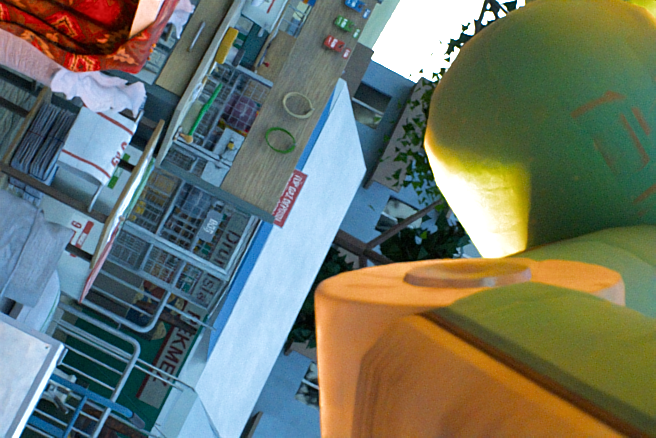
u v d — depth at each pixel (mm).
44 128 6201
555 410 63
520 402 66
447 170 120
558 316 77
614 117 114
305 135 6923
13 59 4441
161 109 6377
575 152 114
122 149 6073
